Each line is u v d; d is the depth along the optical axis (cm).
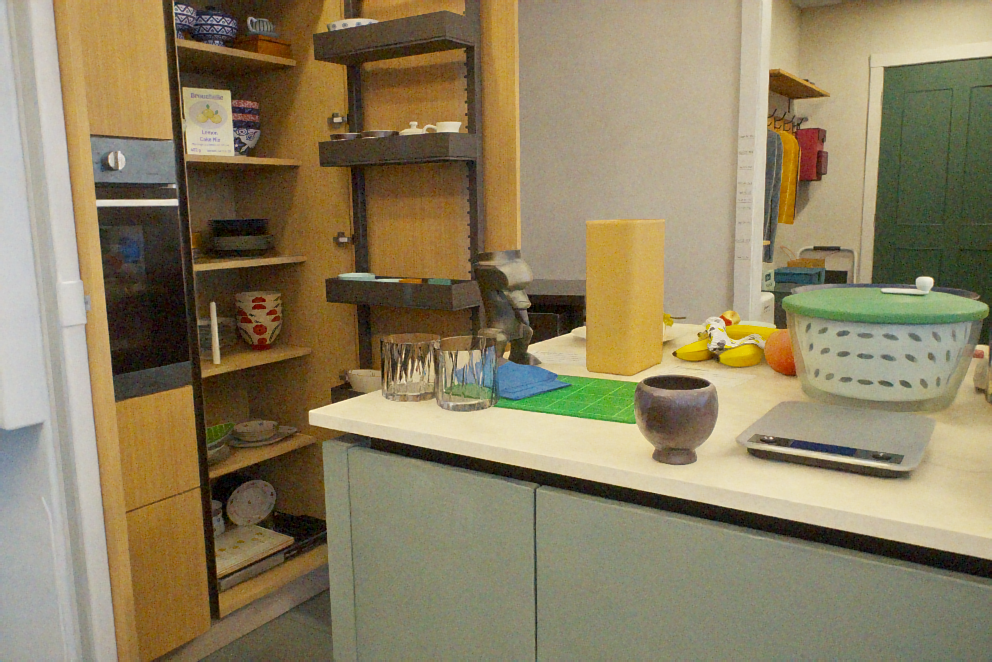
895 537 69.8
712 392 83.2
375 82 230.3
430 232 227.2
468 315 224.0
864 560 72.7
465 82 213.7
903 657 72.0
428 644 105.2
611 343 129.4
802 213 566.2
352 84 228.0
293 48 247.2
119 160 175.4
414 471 102.3
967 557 72.4
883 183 534.9
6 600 128.8
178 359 195.4
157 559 194.7
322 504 269.4
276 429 260.3
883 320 98.1
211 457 239.5
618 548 87.0
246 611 225.4
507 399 113.5
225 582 223.4
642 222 127.3
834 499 74.5
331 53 214.3
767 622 78.7
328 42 214.3
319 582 248.8
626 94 342.3
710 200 328.4
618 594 87.8
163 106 187.1
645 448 90.9
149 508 191.8
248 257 248.2
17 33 108.3
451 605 102.0
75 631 123.9
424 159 202.5
